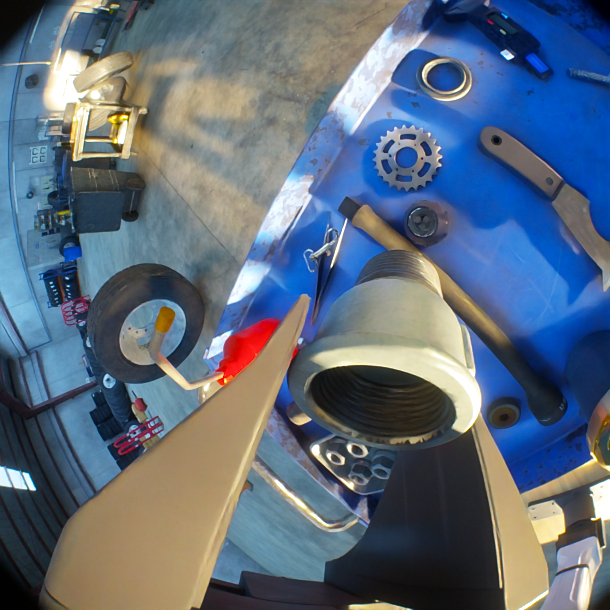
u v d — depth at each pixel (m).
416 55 0.154
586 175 0.113
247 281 0.327
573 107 0.093
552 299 0.167
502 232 0.180
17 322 7.545
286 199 0.249
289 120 1.077
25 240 6.112
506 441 0.222
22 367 8.342
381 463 0.303
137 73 1.835
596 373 0.113
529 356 0.192
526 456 0.208
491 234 0.187
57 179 5.709
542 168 0.129
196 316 1.908
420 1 0.094
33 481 4.618
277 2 0.777
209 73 1.237
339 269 0.285
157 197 2.020
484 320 0.192
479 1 0.078
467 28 0.111
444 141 0.181
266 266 0.335
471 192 0.185
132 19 1.719
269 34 0.911
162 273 1.484
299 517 2.535
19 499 2.785
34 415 7.514
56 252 6.694
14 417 5.919
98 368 8.058
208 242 1.714
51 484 6.024
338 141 0.225
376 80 0.174
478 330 0.196
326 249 0.269
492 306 0.204
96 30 2.508
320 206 0.273
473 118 0.157
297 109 1.032
